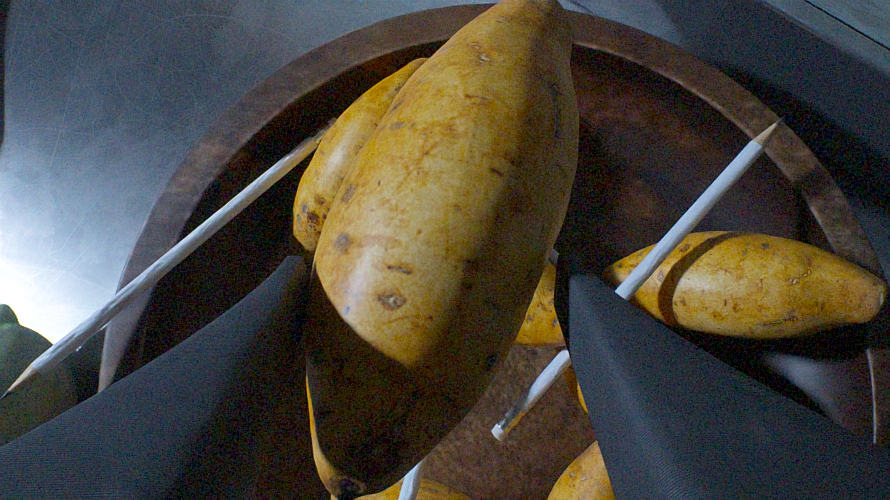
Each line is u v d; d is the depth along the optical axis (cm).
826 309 26.6
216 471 7.9
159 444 7.9
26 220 36.4
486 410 32.9
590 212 35.0
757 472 7.3
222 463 8.1
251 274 33.8
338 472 11.4
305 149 32.0
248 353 9.9
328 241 13.0
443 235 11.7
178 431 8.1
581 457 23.5
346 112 30.1
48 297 35.5
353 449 11.3
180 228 29.9
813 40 30.2
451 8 32.1
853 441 7.9
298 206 31.0
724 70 35.7
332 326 12.0
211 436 8.1
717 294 28.1
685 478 7.4
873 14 29.0
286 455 32.5
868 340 28.7
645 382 9.0
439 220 11.7
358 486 11.5
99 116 37.7
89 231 36.3
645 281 28.8
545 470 32.3
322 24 38.8
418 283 11.6
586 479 22.8
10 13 39.0
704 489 7.2
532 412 32.9
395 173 12.4
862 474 7.3
